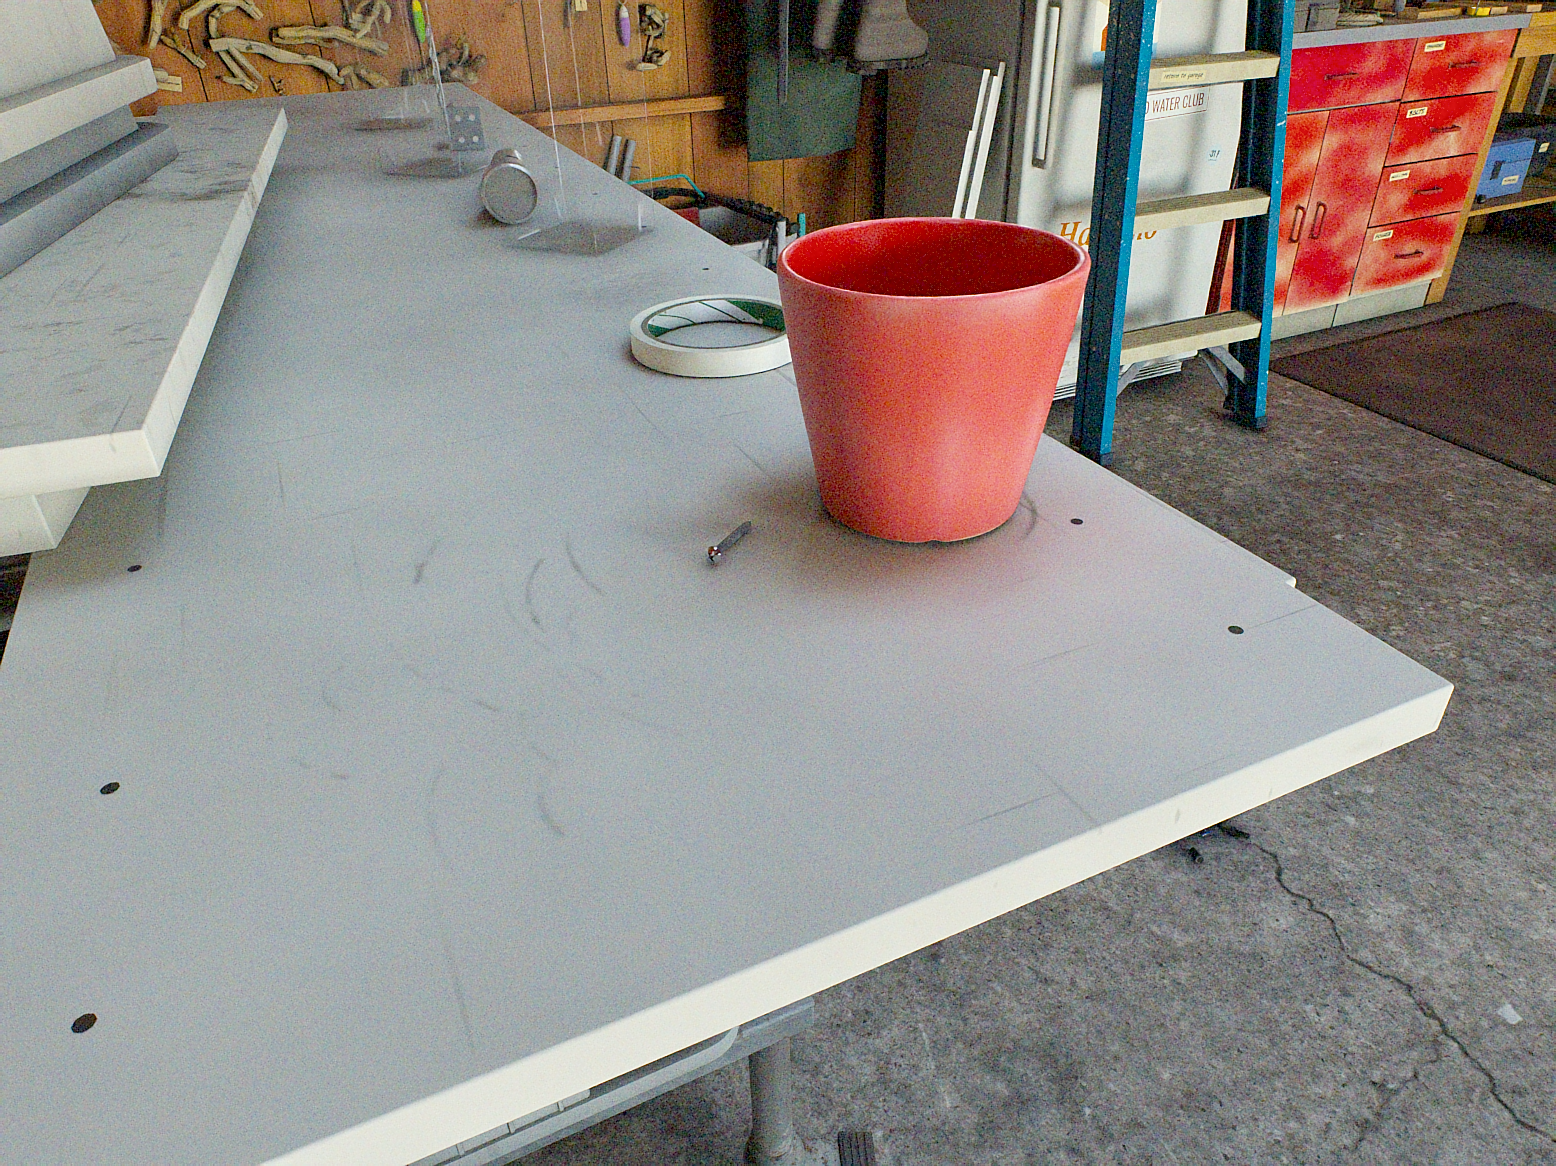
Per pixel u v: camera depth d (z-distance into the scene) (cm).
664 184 296.3
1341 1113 126.3
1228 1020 137.2
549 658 33.3
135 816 27.8
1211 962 144.8
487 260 72.7
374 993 23.0
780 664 32.8
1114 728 29.9
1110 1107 127.7
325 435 48.3
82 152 67.4
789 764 28.9
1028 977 143.5
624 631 34.5
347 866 26.2
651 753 29.4
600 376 53.8
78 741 30.4
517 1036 22.1
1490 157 373.6
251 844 26.9
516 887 25.5
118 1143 20.3
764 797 27.9
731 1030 90.9
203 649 34.2
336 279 69.6
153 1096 21.1
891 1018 138.6
